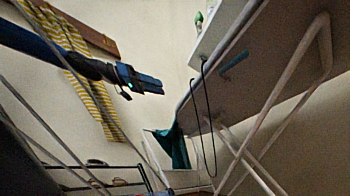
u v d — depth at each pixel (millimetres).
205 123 717
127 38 815
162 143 944
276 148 671
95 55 739
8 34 280
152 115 1019
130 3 787
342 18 236
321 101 472
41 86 640
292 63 268
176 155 1009
